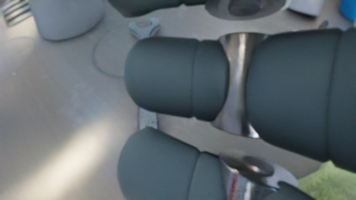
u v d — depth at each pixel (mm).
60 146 121
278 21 237
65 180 107
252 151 122
